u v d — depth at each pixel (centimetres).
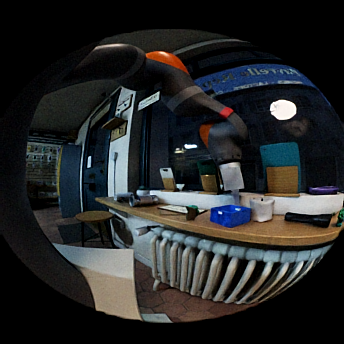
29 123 6.3
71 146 184.7
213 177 48.4
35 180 216.9
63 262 7.9
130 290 8.8
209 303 31.7
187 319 14.7
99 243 105.4
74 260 12.9
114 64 15.3
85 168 176.1
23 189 7.0
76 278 7.1
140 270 69.2
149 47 65.0
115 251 18.3
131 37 39.3
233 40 29.3
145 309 27.2
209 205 48.8
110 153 107.9
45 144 234.5
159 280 50.2
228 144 36.2
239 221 28.7
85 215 85.4
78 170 195.2
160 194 65.9
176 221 35.3
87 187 140.9
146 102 82.6
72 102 151.2
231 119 32.0
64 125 230.8
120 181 99.7
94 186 141.8
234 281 38.4
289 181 31.6
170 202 61.5
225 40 34.7
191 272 42.1
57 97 124.0
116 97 123.1
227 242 45.4
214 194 47.4
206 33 28.9
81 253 15.6
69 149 182.4
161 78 31.8
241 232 24.0
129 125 97.0
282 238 17.8
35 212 163.3
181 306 31.4
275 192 35.9
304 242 14.1
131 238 89.4
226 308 22.1
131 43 53.0
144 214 44.3
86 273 10.5
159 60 25.6
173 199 60.4
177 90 31.1
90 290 7.0
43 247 6.3
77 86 114.1
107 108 136.4
